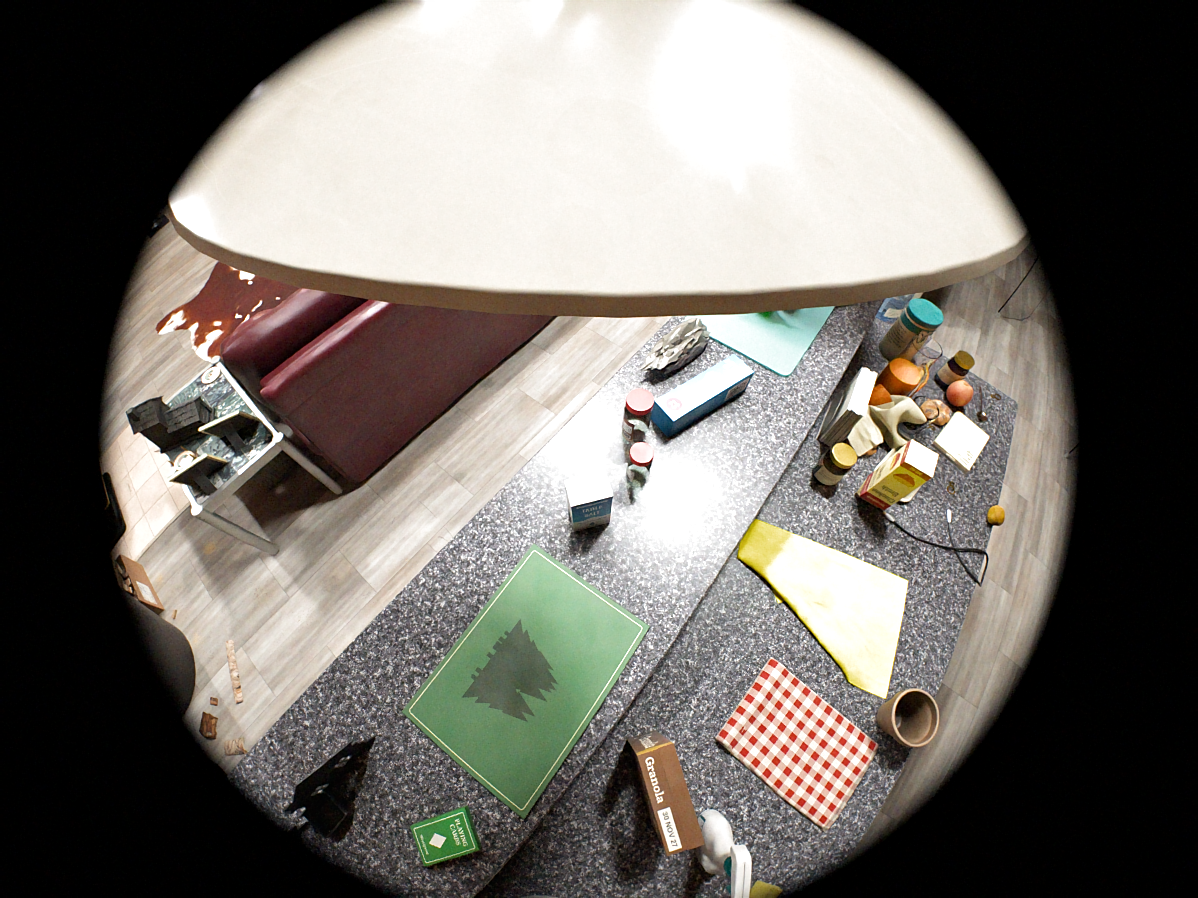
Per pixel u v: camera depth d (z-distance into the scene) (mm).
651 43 91
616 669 693
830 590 941
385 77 95
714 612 927
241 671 1637
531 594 755
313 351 1424
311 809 562
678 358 971
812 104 91
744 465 886
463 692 675
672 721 821
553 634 722
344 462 1847
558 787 610
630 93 88
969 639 1672
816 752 776
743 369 929
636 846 709
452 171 86
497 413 2295
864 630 896
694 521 826
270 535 1953
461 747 634
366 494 2062
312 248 87
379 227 85
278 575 1856
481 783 608
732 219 83
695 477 873
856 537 1005
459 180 86
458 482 2092
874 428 1106
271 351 1375
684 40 92
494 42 93
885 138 92
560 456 900
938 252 86
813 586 936
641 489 860
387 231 85
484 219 83
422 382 1965
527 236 82
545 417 2280
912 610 913
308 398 1489
